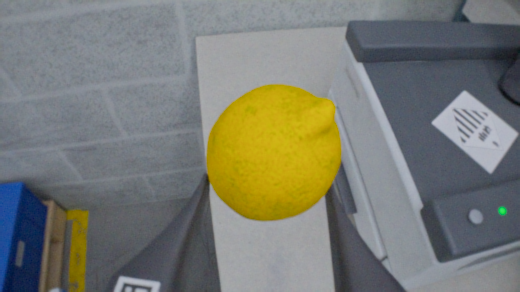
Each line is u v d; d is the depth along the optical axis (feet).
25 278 3.290
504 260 1.582
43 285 3.552
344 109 1.808
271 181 0.526
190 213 0.565
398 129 1.367
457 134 1.371
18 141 3.219
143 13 2.413
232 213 1.765
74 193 4.274
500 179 1.245
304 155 0.520
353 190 1.727
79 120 3.178
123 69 2.799
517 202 1.062
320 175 0.543
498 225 1.007
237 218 1.750
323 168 0.541
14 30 2.231
